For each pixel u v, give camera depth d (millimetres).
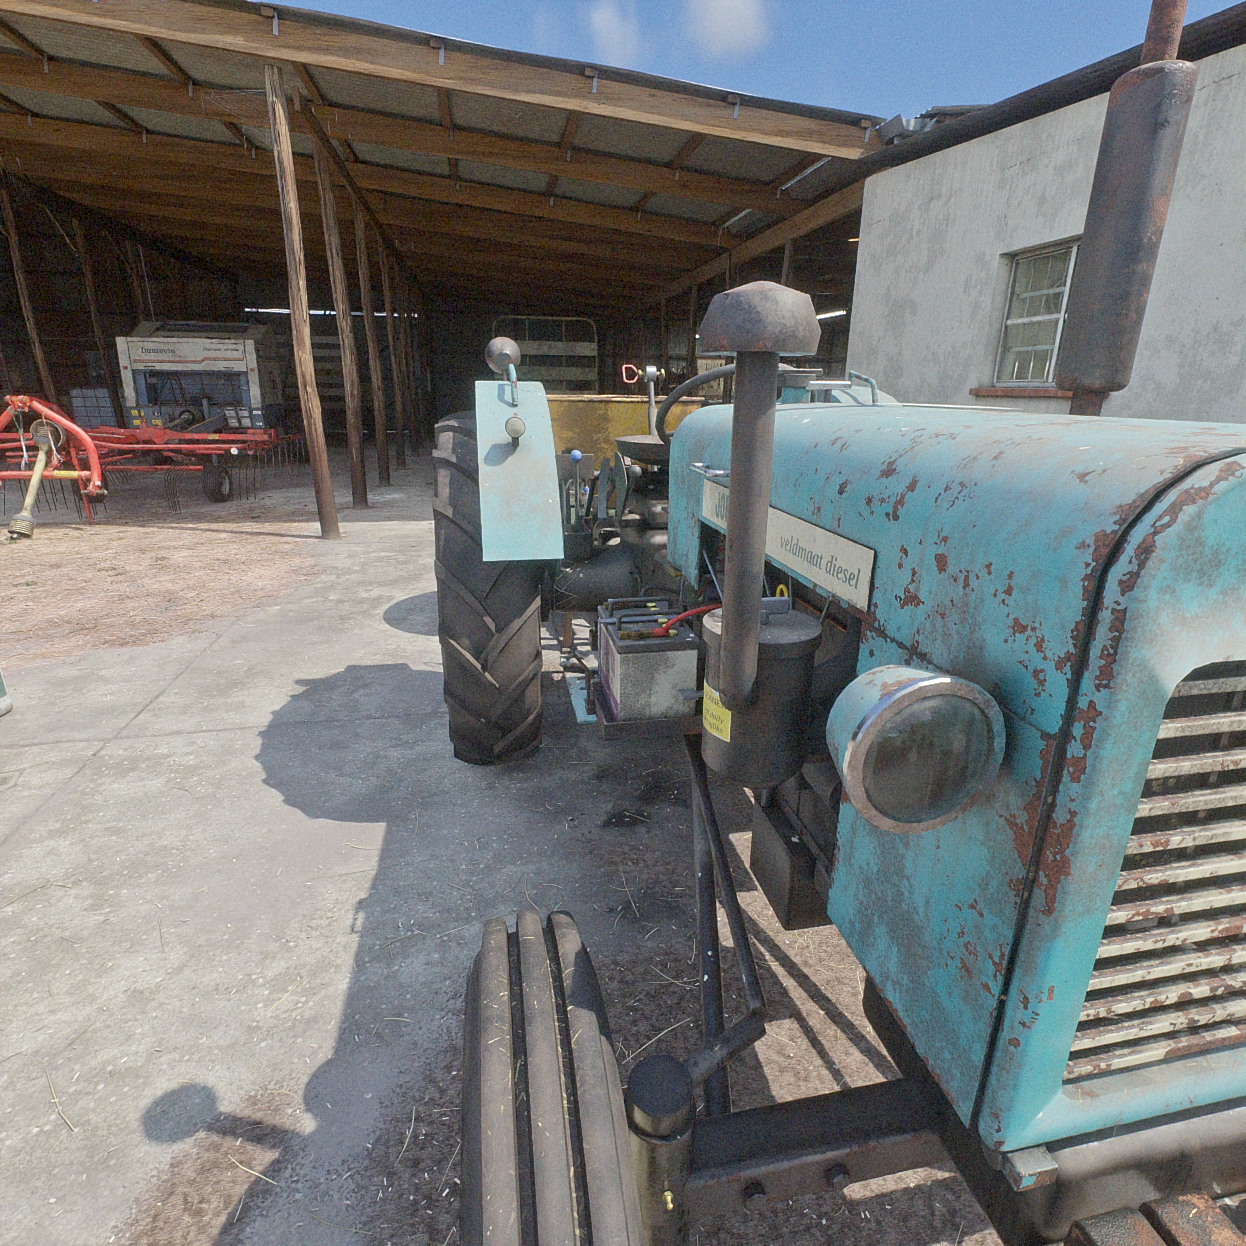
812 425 990
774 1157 768
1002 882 582
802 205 7344
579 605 2418
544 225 9586
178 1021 1456
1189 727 514
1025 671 547
